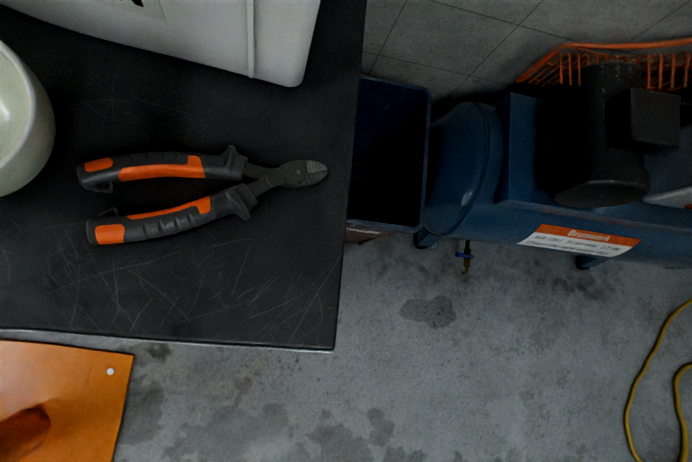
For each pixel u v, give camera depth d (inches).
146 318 11.62
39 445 39.25
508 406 51.42
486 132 34.24
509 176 32.93
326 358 47.31
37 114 9.21
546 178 32.37
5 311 10.87
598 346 55.77
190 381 43.77
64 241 11.45
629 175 26.85
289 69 12.43
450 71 38.60
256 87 13.43
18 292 11.00
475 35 33.18
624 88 28.29
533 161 33.66
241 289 12.32
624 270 58.76
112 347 42.59
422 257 51.99
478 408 50.49
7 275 11.01
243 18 10.44
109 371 41.40
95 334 11.39
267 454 44.32
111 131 12.20
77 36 12.40
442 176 36.10
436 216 38.41
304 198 13.20
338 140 13.79
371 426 47.26
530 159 33.62
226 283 12.25
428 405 49.14
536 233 38.18
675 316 59.45
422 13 31.31
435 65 37.89
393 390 48.48
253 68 12.42
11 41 11.99
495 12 30.32
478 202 35.01
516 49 34.33
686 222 36.35
